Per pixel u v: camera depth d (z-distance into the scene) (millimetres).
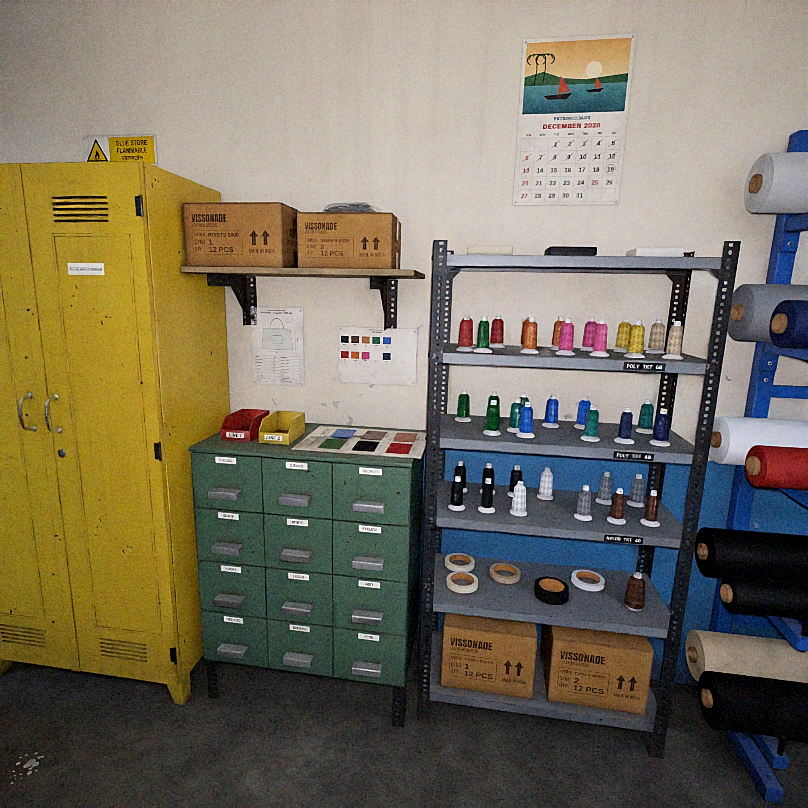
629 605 1655
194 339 1749
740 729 1515
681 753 1665
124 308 1520
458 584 1782
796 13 1501
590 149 1654
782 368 1693
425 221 1783
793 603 1440
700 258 1348
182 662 1783
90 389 1593
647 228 1676
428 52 1678
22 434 1666
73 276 1526
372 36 1695
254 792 1504
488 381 1857
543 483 1769
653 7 1554
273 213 1588
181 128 1856
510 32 1629
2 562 1784
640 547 1865
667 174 1636
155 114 1861
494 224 1749
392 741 1686
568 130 1653
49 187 1483
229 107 1814
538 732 1734
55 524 1712
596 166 1661
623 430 1539
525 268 1739
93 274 1514
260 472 1621
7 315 1588
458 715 1797
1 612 1830
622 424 1540
